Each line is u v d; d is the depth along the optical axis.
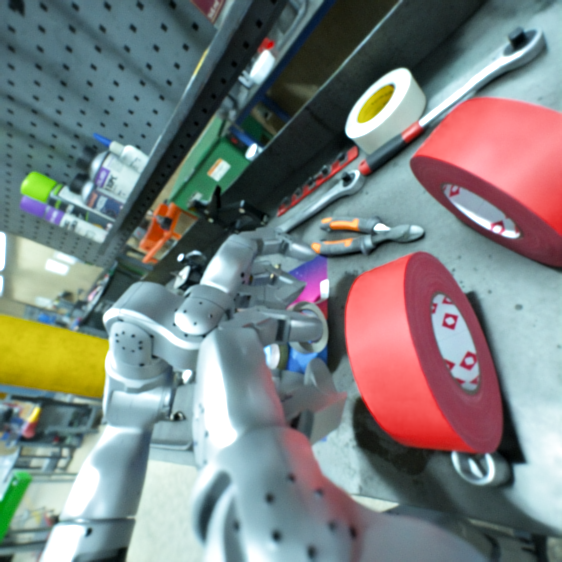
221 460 0.118
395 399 0.183
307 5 1.520
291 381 0.252
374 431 0.315
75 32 0.509
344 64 0.551
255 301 0.317
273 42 1.801
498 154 0.186
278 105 2.462
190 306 0.255
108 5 0.474
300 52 2.134
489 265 0.296
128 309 0.236
